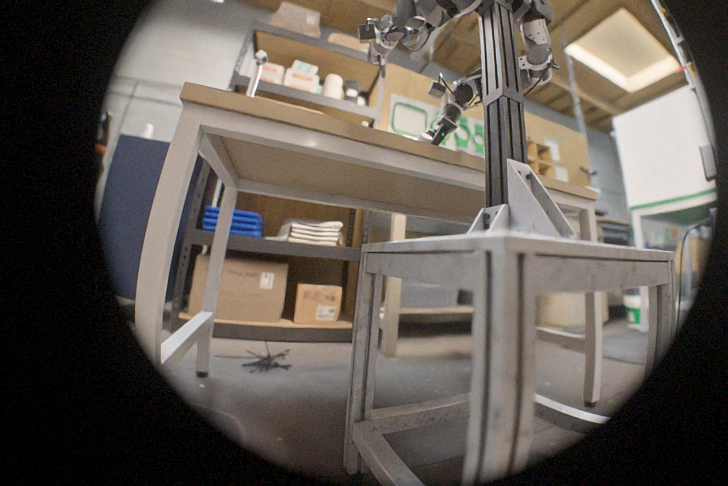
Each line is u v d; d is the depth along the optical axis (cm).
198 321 68.4
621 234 237.9
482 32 65.8
